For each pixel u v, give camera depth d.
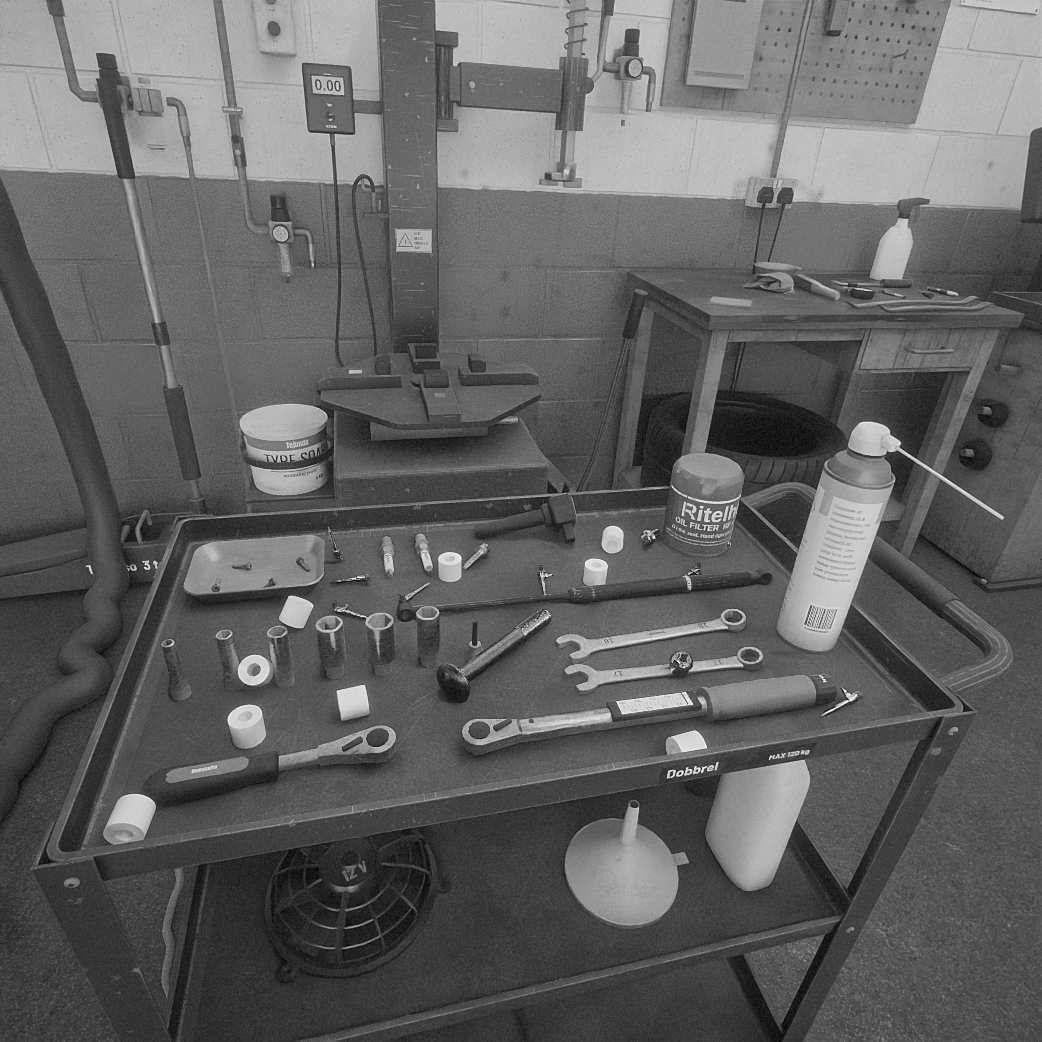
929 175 2.345
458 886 0.836
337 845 0.808
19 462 2.119
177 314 2.014
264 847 0.506
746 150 2.161
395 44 1.666
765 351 2.540
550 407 2.449
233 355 2.109
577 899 0.824
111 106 1.538
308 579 0.803
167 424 2.166
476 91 1.789
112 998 0.542
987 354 2.039
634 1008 1.030
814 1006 0.893
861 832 1.472
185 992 0.718
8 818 1.395
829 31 1.991
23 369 1.995
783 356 2.568
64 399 1.709
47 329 1.609
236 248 1.965
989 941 1.281
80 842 0.505
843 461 0.657
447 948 0.772
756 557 0.912
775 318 1.780
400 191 1.829
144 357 2.052
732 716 0.639
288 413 1.895
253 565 0.822
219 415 2.190
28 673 1.752
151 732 0.603
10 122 1.709
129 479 2.228
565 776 0.543
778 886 0.858
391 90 1.711
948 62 2.171
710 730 0.639
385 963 0.745
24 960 1.166
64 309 1.940
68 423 1.745
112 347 2.018
